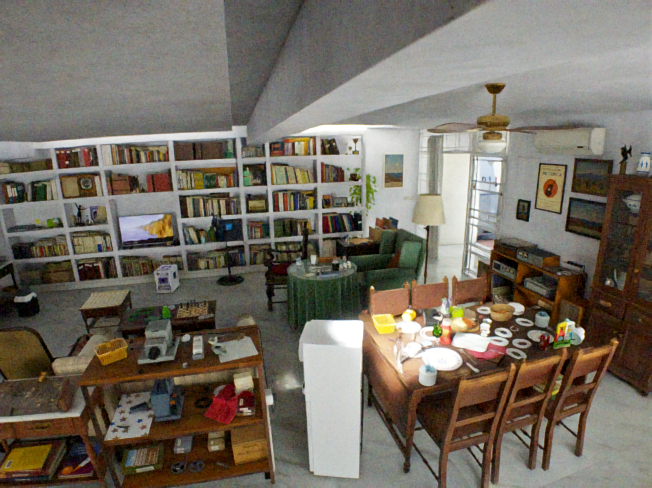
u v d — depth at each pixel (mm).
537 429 2197
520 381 1947
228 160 5805
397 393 2182
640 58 1291
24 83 1248
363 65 565
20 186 5205
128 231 5786
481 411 2228
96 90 1565
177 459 2238
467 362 2254
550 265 3873
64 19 714
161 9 733
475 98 2752
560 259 4072
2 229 5153
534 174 4344
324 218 6499
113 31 835
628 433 2437
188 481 2079
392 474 2297
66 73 1191
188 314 3784
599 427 2540
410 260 4433
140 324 3582
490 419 2035
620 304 2999
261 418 2093
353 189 7181
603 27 311
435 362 2271
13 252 5305
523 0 268
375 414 2878
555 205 4066
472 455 2259
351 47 611
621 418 2600
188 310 3737
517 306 2901
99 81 1386
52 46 881
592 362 2089
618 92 2126
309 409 2142
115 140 5286
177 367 1898
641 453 2235
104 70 1217
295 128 2020
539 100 2734
